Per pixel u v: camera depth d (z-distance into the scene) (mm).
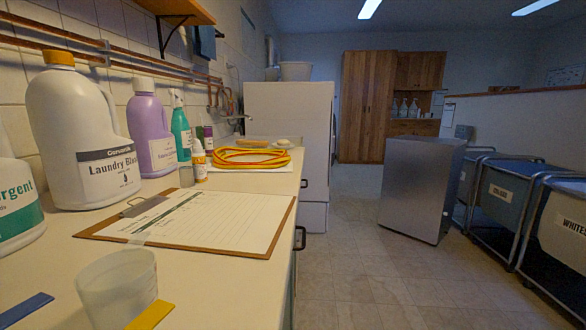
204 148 1105
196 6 859
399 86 4316
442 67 4178
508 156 1775
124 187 503
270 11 3443
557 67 3870
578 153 1582
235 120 1958
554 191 1286
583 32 3522
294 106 1815
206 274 285
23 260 309
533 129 1904
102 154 452
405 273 1595
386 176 2055
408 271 1614
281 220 412
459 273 1597
